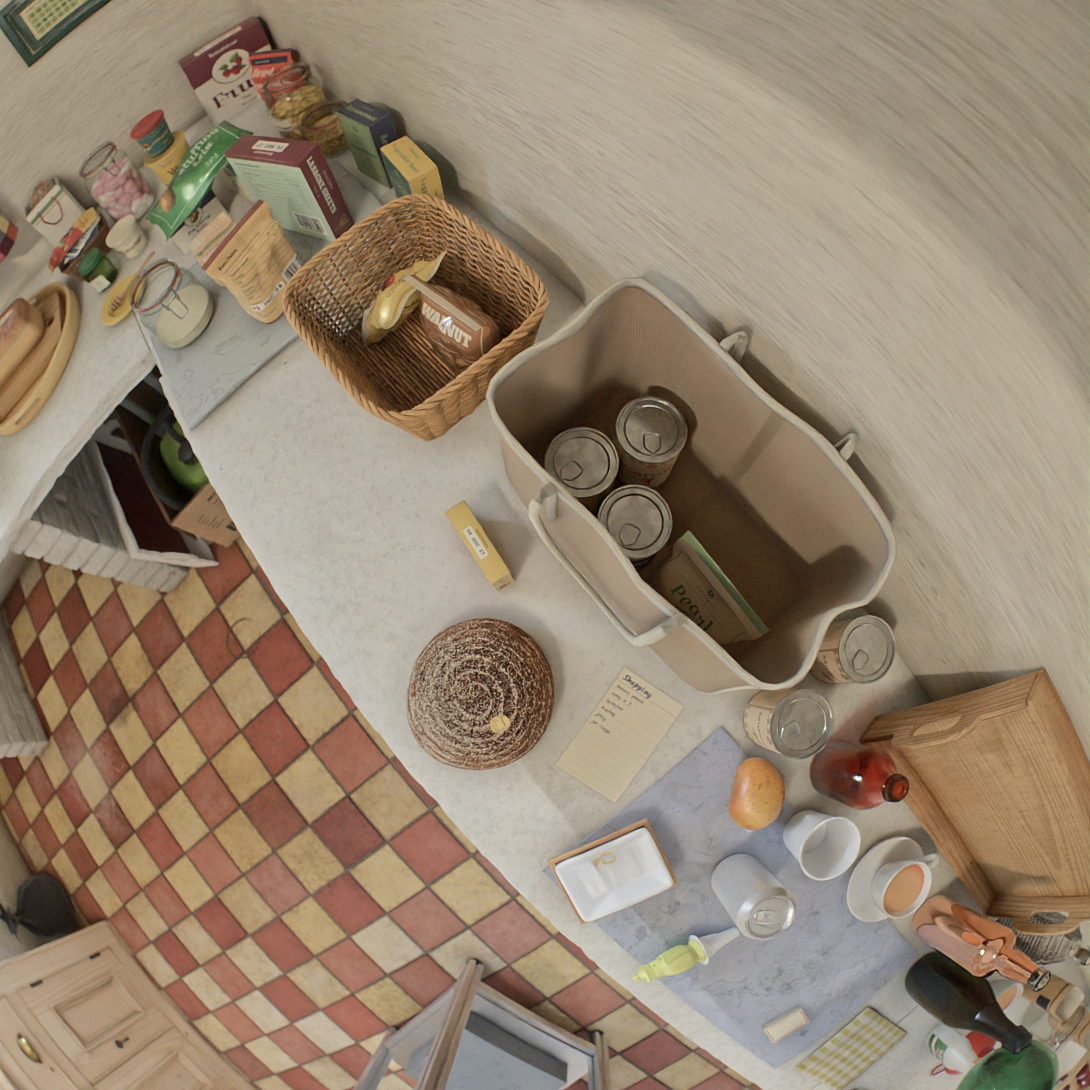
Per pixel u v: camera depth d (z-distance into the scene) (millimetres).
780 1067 603
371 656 735
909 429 442
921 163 246
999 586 446
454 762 667
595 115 458
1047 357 261
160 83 772
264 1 680
